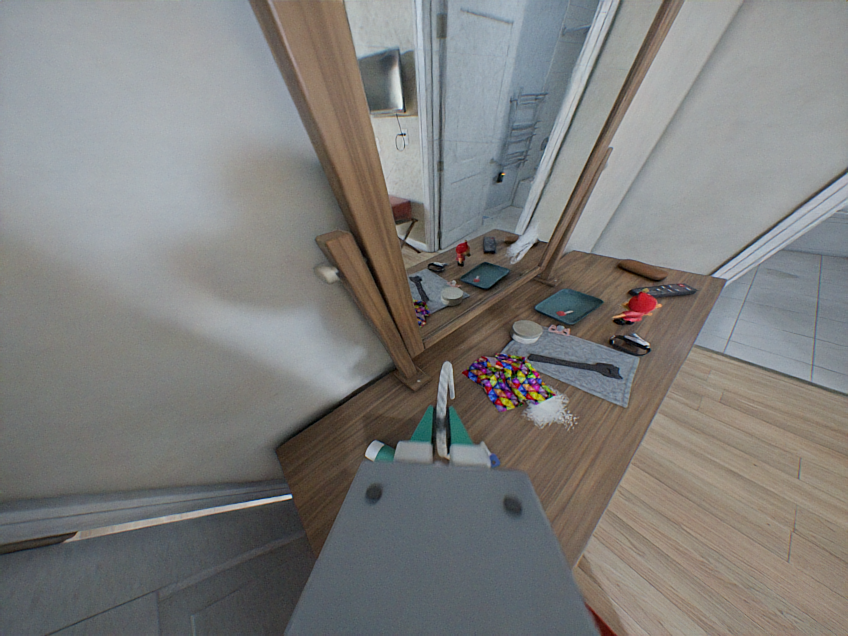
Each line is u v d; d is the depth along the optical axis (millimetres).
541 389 511
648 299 539
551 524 341
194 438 352
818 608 649
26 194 148
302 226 265
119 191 170
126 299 208
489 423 468
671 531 797
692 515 822
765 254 906
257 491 557
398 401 531
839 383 1114
